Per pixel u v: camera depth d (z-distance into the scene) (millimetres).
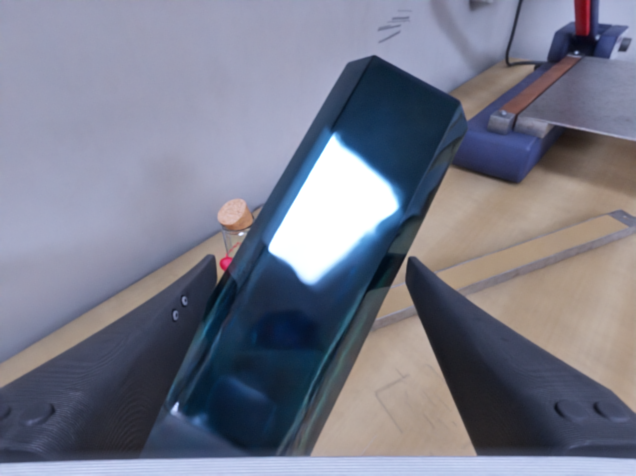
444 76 725
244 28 364
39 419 62
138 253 365
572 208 440
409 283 148
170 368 103
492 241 398
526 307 330
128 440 80
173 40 318
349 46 487
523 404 71
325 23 441
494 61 895
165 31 310
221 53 355
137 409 84
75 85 277
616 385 275
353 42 490
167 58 319
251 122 411
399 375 283
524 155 451
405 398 269
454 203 452
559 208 440
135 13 290
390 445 245
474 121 501
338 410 263
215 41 346
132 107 312
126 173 328
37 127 269
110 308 338
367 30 503
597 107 474
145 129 327
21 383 70
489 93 732
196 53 337
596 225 396
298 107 457
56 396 67
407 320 321
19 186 274
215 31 343
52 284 316
